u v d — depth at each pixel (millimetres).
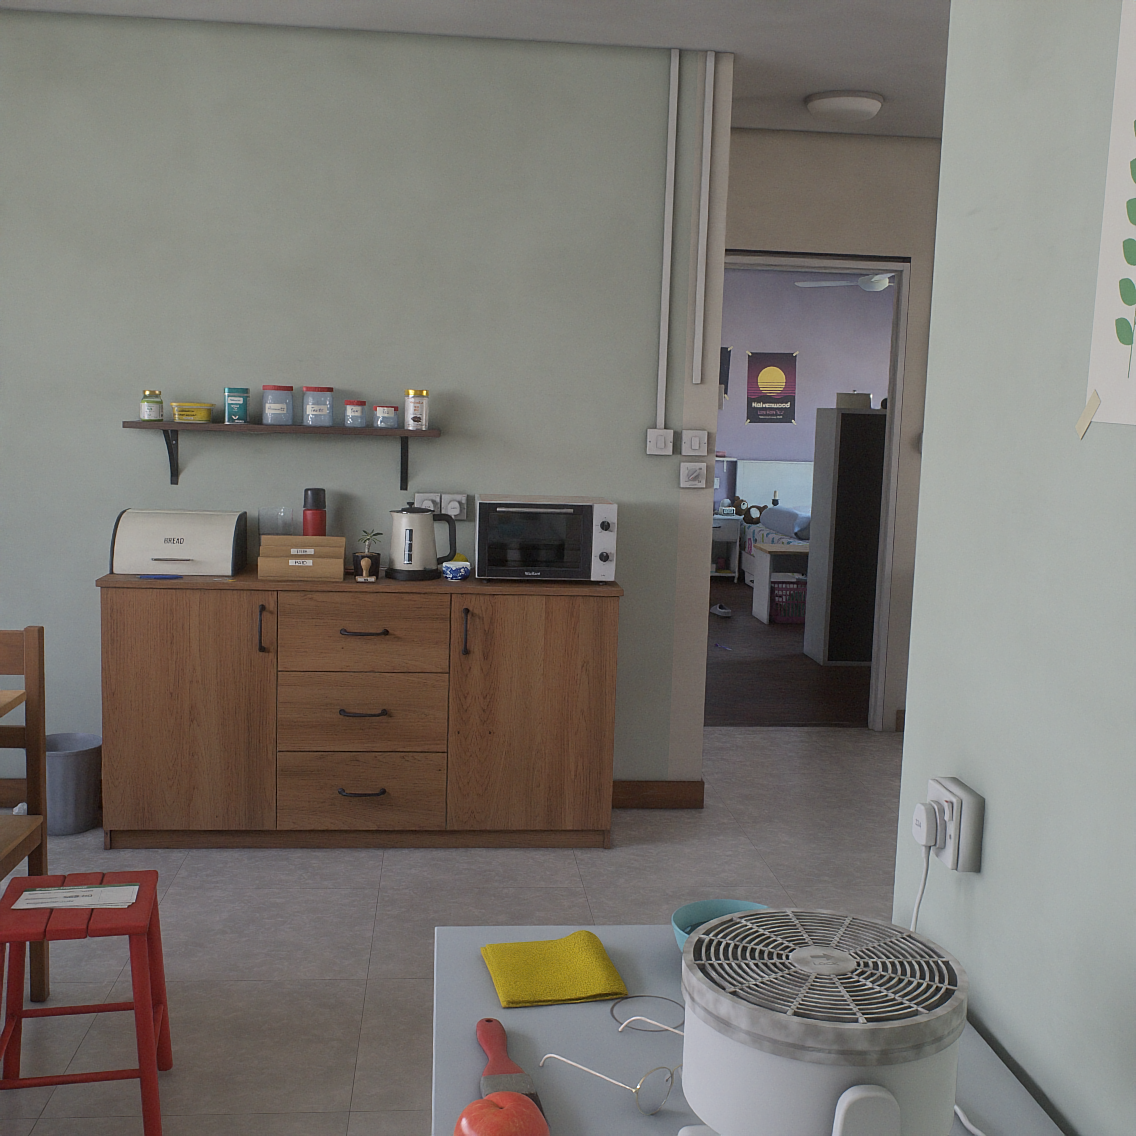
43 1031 2863
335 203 4256
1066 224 1307
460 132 4267
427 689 4022
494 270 4331
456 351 4351
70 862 3892
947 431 1604
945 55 4265
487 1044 1338
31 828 2866
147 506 4315
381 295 4306
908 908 1702
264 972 3191
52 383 4239
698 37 4150
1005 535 1433
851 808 4675
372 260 4289
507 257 4330
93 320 4227
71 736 4299
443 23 4086
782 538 9692
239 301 4264
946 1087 951
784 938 1052
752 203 5498
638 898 3751
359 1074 2723
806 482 11047
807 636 7612
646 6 3847
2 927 2322
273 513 4358
